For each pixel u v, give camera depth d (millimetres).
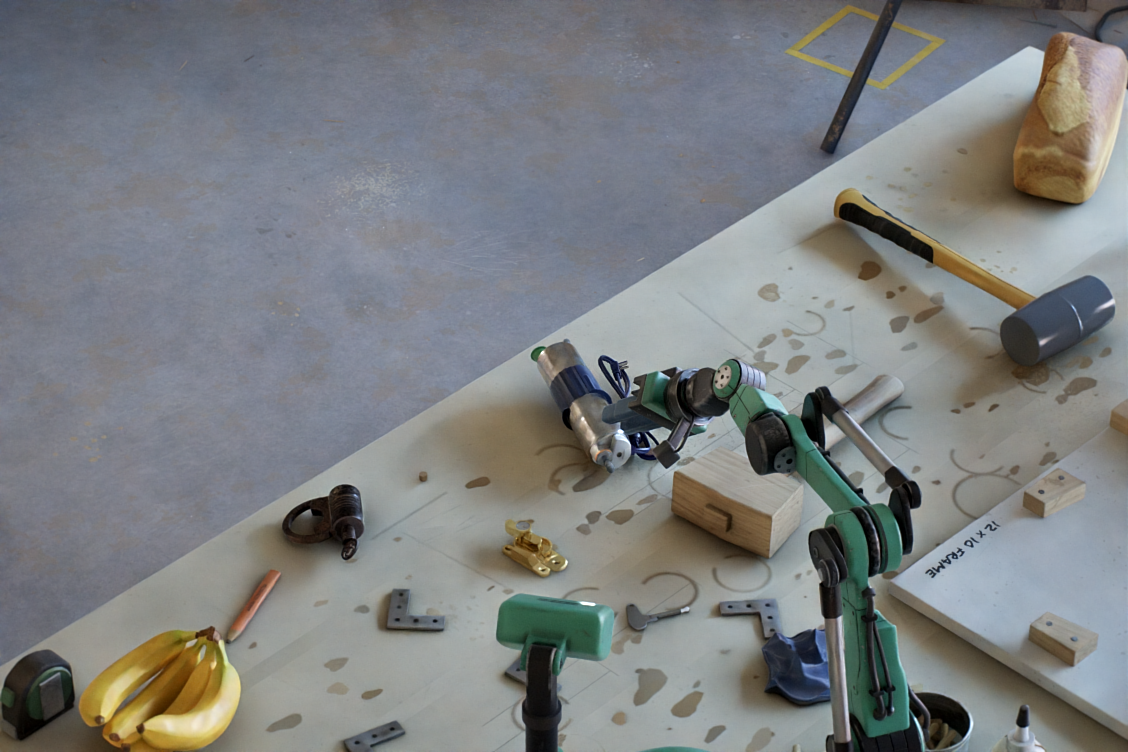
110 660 3310
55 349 5206
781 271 3875
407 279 5364
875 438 3609
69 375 5149
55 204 5550
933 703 3210
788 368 3715
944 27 6026
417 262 5404
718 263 3889
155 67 5918
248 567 3430
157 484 4922
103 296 5326
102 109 5800
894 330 3775
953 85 5858
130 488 4914
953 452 3587
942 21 6044
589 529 3480
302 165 5648
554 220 5505
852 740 2840
